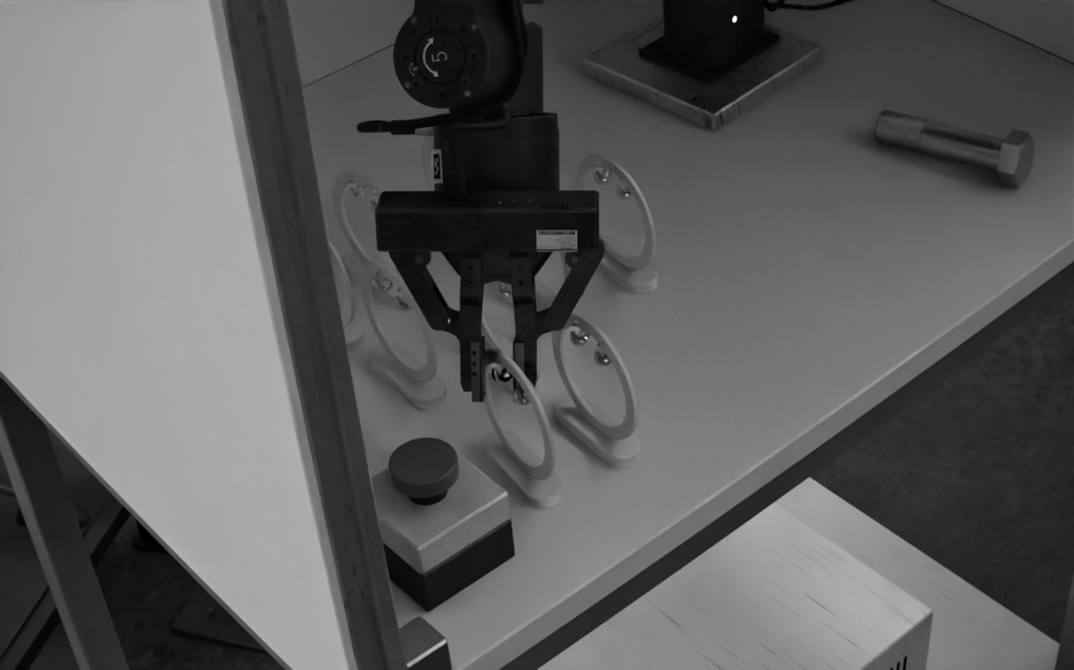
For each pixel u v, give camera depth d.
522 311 1.084
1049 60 1.485
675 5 1.447
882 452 2.423
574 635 1.099
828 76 1.486
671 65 1.477
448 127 1.052
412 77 1.002
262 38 0.737
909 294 1.251
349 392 0.857
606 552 1.081
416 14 0.995
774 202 1.350
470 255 1.074
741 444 1.146
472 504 1.045
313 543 0.900
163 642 2.251
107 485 1.238
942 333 1.216
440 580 1.046
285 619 0.998
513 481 1.126
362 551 0.922
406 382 1.206
